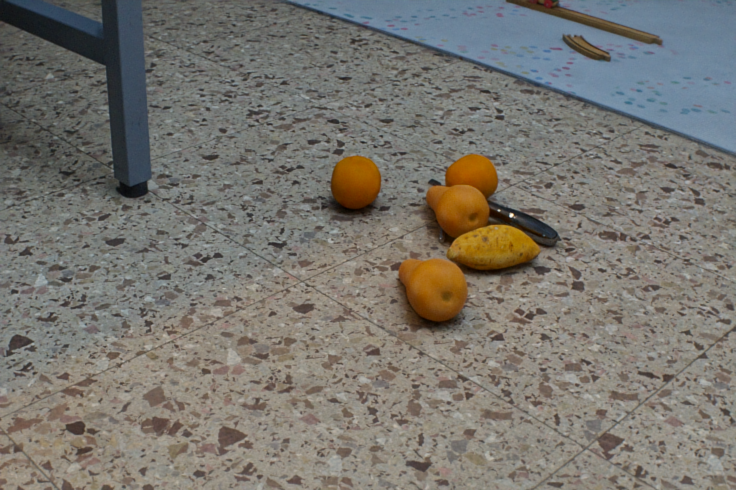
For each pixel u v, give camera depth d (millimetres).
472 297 1150
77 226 1289
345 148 1511
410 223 1305
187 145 1515
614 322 1106
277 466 898
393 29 2022
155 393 989
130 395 985
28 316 1104
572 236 1280
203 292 1153
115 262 1210
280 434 937
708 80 1809
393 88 1739
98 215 1315
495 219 1285
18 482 871
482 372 1024
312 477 886
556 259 1228
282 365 1033
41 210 1327
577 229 1297
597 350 1059
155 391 991
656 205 1362
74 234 1270
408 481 882
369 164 1306
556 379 1014
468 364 1036
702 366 1032
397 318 1111
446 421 956
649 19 2151
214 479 882
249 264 1209
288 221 1306
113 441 924
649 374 1021
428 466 900
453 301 1075
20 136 1544
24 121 1598
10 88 1731
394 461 905
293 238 1267
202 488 872
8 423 942
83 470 888
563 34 1988
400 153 1498
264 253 1233
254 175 1425
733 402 977
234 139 1536
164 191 1379
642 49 1957
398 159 1479
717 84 1792
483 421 955
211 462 902
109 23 1244
